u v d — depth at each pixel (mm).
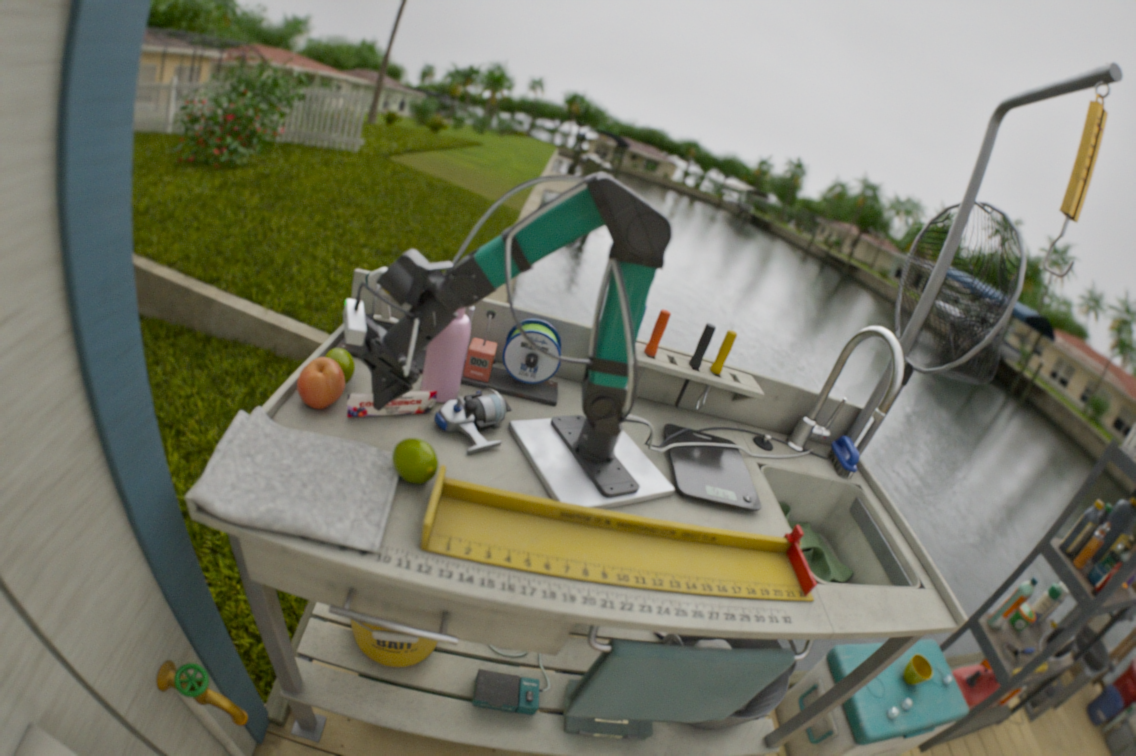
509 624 583
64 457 313
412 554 544
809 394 1044
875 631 589
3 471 230
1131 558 645
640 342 992
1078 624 762
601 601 558
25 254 225
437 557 552
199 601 593
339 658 914
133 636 430
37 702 231
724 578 632
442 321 671
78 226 268
